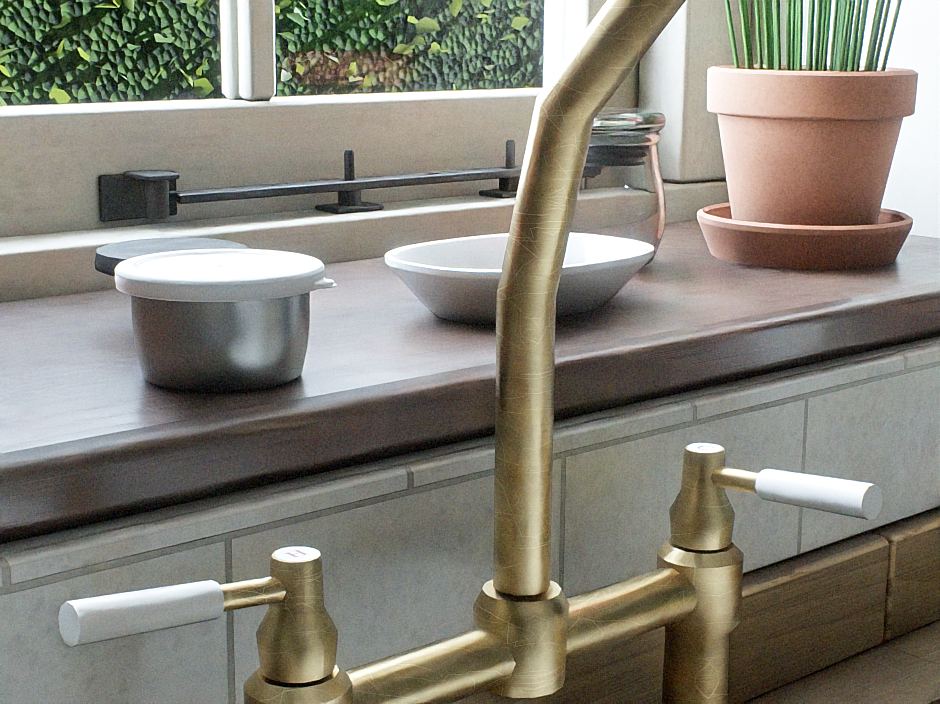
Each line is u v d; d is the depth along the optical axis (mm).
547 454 521
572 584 641
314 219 855
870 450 766
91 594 495
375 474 566
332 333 668
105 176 812
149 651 512
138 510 518
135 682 511
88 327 676
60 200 801
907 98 842
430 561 587
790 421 720
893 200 999
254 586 459
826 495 543
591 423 639
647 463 659
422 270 676
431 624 593
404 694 495
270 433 540
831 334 744
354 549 562
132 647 508
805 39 1033
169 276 551
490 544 607
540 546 526
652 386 666
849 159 839
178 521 514
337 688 472
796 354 728
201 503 531
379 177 907
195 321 553
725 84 851
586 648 549
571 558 638
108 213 816
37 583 482
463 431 602
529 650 525
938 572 807
